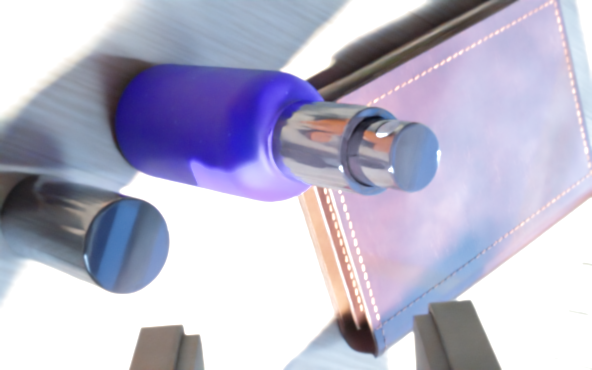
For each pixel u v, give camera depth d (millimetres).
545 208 396
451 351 117
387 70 346
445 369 116
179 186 323
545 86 388
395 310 356
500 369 112
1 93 286
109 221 255
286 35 340
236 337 342
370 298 348
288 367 356
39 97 292
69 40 296
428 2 375
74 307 306
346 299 364
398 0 366
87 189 269
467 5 387
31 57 289
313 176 250
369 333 371
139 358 122
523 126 383
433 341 123
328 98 339
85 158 303
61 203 267
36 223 272
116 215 256
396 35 368
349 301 353
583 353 711
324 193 341
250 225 340
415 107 350
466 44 361
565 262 438
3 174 289
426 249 361
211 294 334
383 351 357
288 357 356
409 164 233
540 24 383
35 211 274
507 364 424
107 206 254
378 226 346
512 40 375
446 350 118
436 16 378
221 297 337
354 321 369
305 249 355
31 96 291
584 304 722
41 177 289
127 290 260
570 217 437
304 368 361
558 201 400
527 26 378
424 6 374
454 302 130
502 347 421
